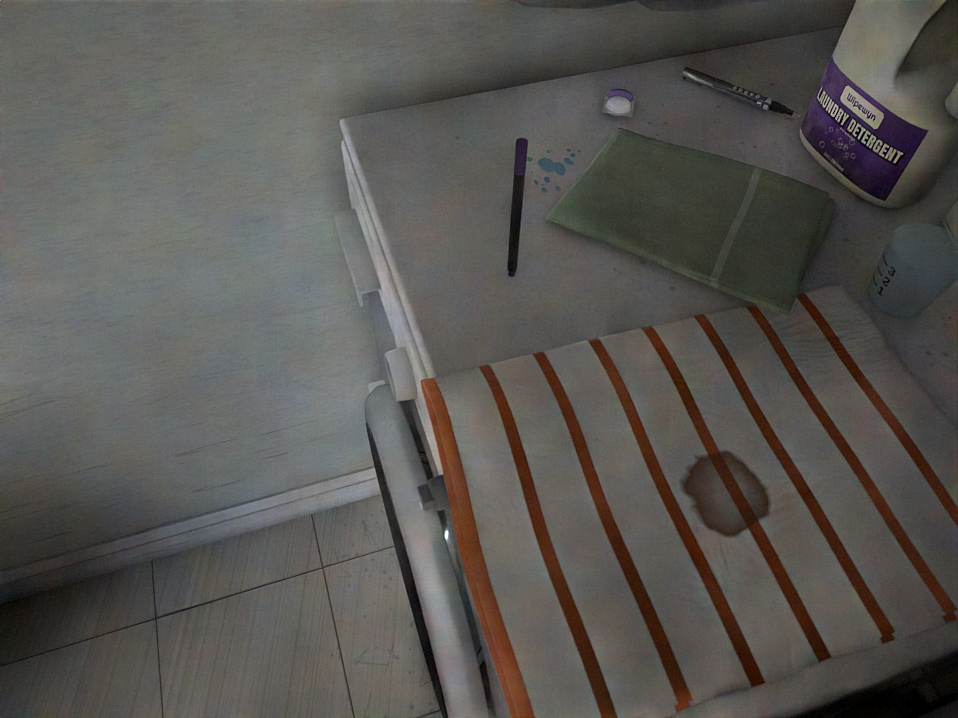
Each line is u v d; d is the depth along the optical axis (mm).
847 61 699
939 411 590
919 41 631
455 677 770
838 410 590
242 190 886
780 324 642
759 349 625
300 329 1117
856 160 725
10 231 830
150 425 1183
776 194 733
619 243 686
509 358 619
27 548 1351
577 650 477
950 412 594
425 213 721
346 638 1425
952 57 667
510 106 826
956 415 592
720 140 796
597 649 477
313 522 1568
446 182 749
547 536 523
